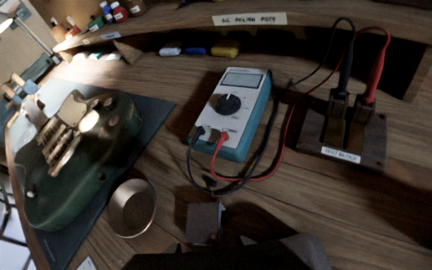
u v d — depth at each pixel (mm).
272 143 264
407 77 200
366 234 152
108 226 265
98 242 252
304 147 228
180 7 378
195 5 353
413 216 136
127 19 495
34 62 2236
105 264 226
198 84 400
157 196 273
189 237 204
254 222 209
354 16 175
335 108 220
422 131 180
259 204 220
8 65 2088
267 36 428
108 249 241
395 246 129
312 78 307
